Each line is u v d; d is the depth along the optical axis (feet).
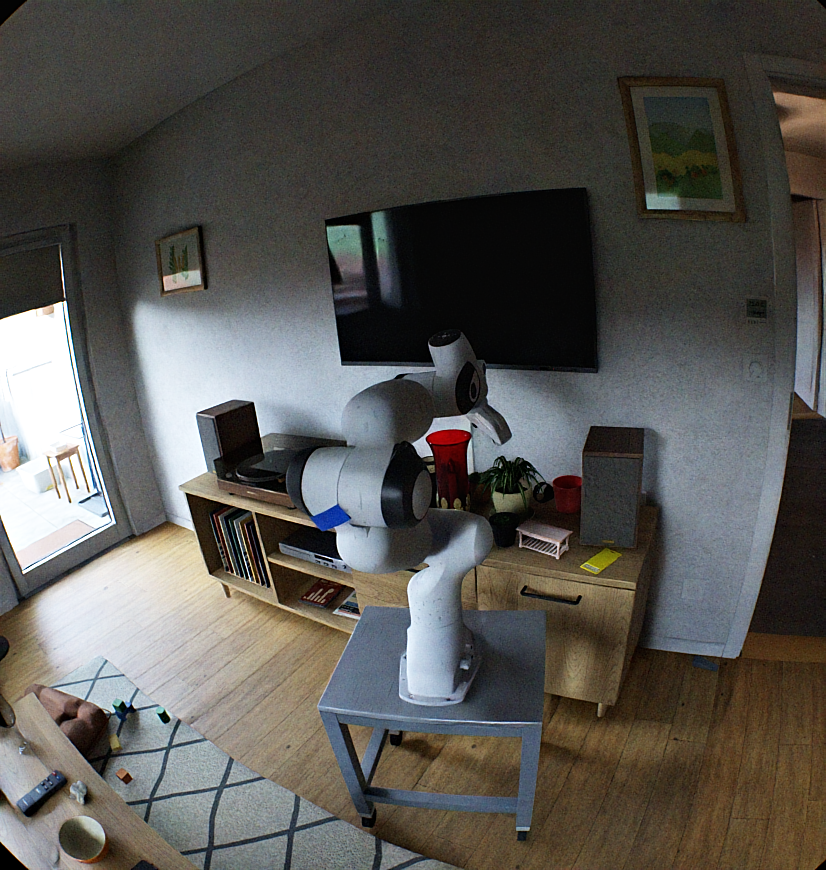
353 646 4.045
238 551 7.443
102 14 3.119
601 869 3.167
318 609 6.859
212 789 4.332
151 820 3.758
